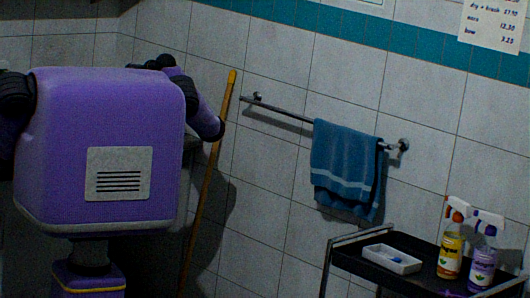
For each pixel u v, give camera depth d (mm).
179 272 4056
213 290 3954
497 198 3088
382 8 3292
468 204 3011
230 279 3885
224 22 3763
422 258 3213
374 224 3407
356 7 3361
